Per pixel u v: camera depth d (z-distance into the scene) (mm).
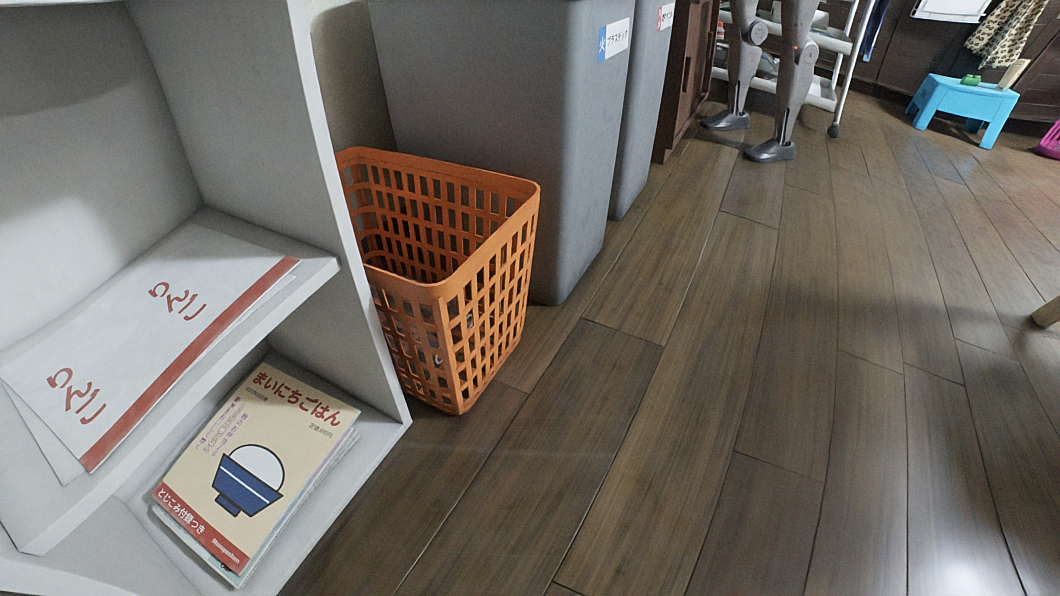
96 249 427
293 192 429
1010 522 502
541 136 622
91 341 370
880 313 825
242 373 715
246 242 476
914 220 1101
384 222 948
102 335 376
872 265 939
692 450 638
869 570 480
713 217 1058
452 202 789
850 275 911
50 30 330
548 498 596
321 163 382
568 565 531
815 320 815
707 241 991
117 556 339
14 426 301
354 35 686
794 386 708
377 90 791
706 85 1525
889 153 1457
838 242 1000
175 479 545
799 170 1265
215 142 446
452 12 545
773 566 506
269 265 444
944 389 679
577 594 504
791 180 1214
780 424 659
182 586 423
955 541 490
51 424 299
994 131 1565
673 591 499
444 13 550
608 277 904
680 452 637
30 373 339
